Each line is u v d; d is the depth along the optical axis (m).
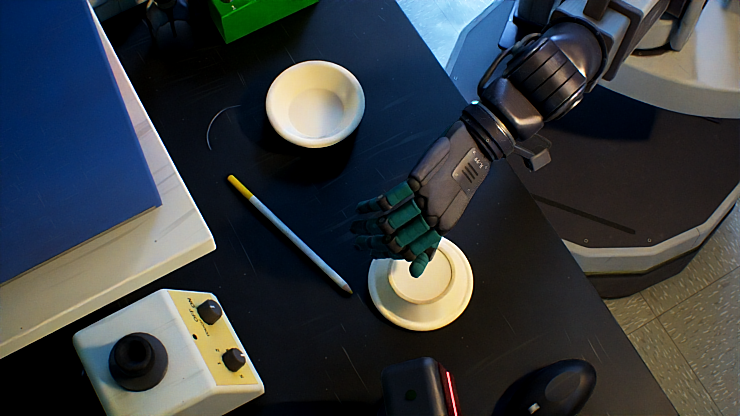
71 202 0.622
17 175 0.570
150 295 1.098
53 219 0.627
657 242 1.944
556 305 1.207
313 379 1.169
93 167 0.604
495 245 1.237
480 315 1.202
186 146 1.287
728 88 1.653
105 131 0.582
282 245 1.235
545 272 1.224
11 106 0.519
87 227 0.656
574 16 1.217
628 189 1.989
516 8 2.133
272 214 1.242
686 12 1.578
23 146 0.551
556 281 1.219
